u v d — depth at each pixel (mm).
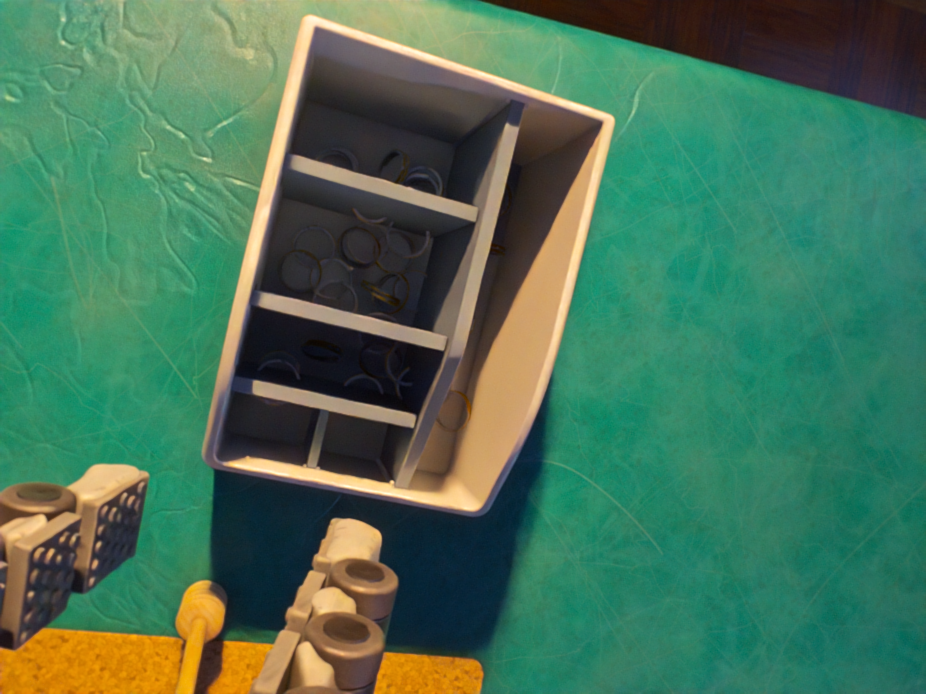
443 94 302
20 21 334
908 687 464
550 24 394
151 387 356
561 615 409
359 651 132
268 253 361
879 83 1145
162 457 359
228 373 273
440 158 376
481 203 294
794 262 427
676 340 414
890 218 440
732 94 413
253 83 357
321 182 287
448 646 396
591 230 399
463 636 398
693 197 411
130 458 356
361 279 371
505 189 368
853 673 454
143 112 347
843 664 452
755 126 417
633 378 410
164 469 359
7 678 347
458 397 386
